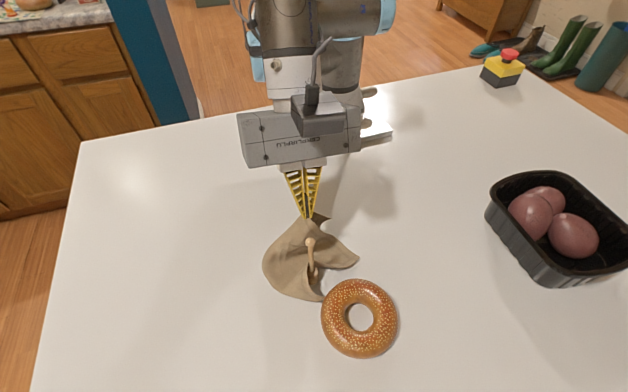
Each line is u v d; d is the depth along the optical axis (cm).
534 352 41.4
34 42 106.5
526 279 48.1
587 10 246.7
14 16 102.6
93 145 68.3
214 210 56.7
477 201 58.2
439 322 43.9
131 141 69.2
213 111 225.1
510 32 311.6
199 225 54.5
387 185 60.8
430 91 82.6
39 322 128.7
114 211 56.5
